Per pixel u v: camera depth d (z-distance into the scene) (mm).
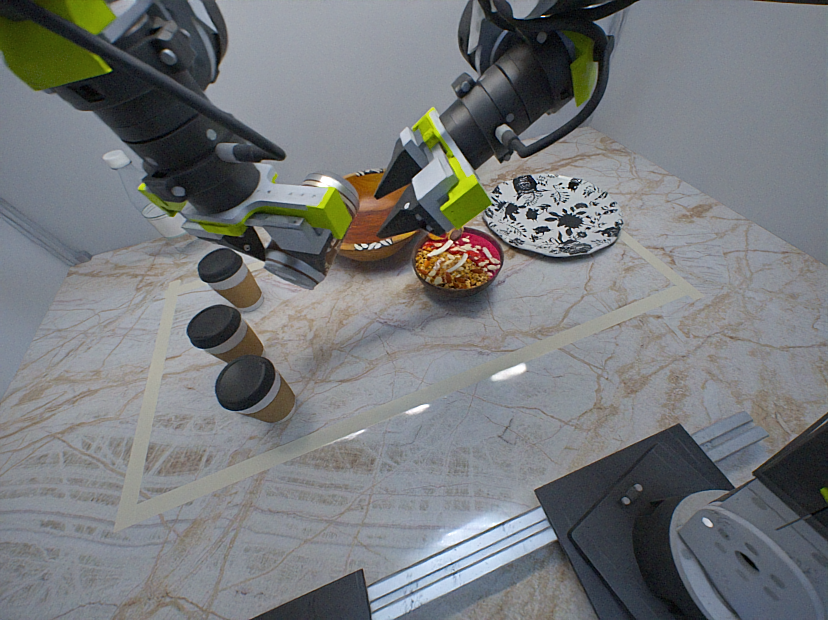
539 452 367
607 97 768
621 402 394
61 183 561
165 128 172
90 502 373
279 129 616
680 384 402
